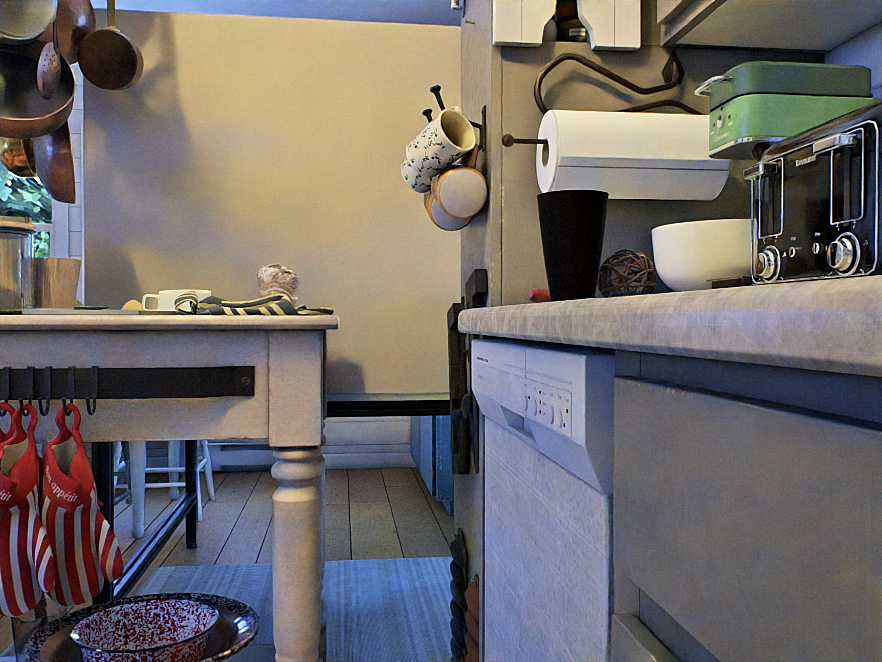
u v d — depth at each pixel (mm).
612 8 1330
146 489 4239
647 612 599
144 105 1893
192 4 4053
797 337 339
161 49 1896
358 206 1964
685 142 1226
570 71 1345
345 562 2946
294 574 1309
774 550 389
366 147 1965
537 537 931
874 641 316
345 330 1965
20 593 1190
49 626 1496
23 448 1215
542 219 1025
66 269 1538
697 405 473
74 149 4622
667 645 563
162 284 1904
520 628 1020
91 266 1882
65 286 1542
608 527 695
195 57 1907
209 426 1295
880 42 1257
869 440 319
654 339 494
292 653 1315
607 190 1251
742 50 1381
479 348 1202
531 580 960
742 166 1384
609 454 688
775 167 889
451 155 1318
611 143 1212
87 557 1222
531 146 1339
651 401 544
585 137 1207
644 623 605
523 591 1002
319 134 1949
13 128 1398
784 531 381
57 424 1213
